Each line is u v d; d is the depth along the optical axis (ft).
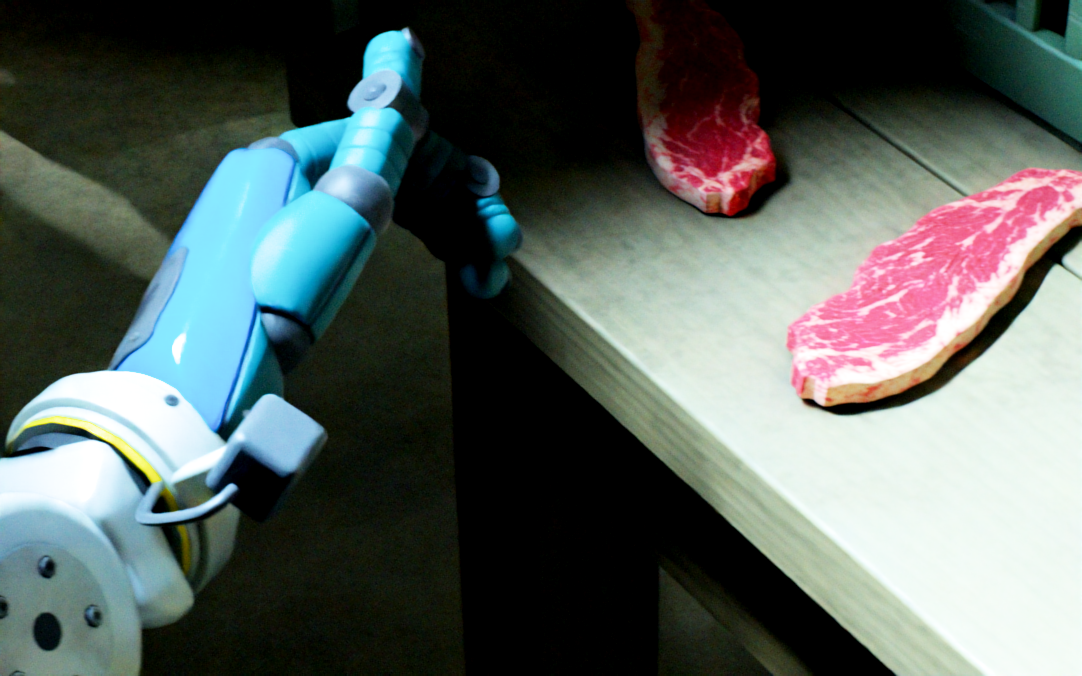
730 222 3.111
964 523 2.711
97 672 2.247
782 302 2.995
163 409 2.389
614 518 3.381
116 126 8.306
